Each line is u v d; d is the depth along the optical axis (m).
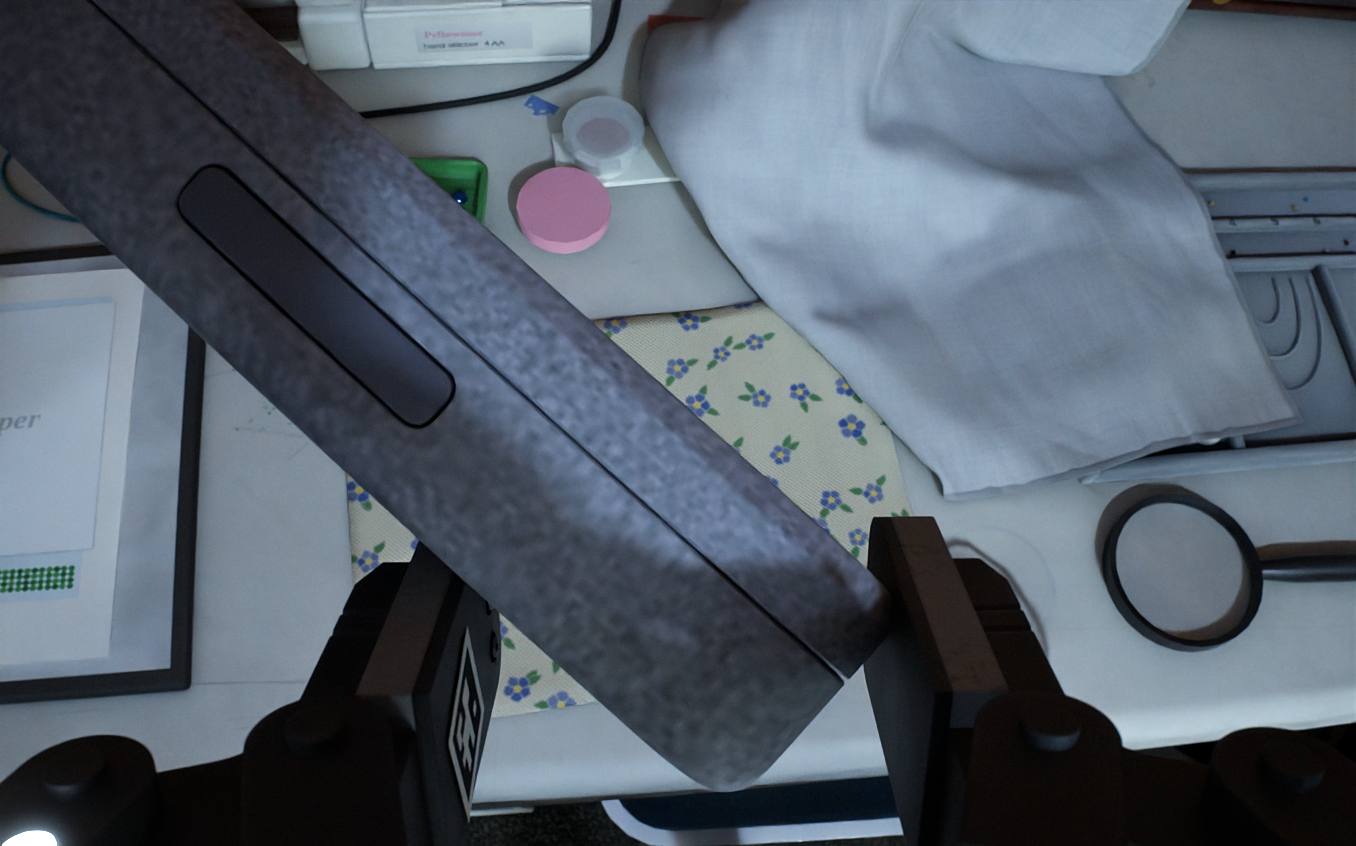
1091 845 0.082
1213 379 0.492
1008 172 0.532
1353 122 0.586
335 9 0.515
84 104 0.110
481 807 0.430
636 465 0.110
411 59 0.543
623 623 0.109
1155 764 0.097
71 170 0.110
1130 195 0.529
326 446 0.111
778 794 1.105
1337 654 0.456
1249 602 0.458
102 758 0.088
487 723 0.132
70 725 0.407
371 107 0.538
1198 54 0.596
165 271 0.110
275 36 0.534
